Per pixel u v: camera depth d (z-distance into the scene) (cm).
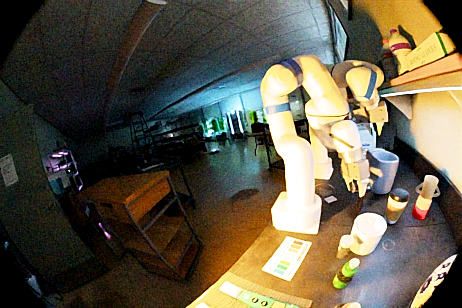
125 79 250.4
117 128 846.3
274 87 29.9
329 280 17.7
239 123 814.6
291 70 27.3
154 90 404.2
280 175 272.6
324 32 188.7
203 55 266.2
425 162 24.9
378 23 29.4
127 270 94.1
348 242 20.4
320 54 316.3
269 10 134.3
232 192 249.4
